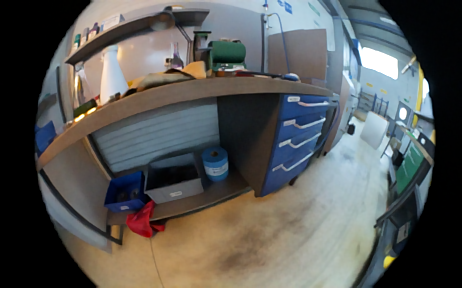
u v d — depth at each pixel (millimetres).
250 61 881
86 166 394
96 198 404
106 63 115
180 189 645
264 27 749
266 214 764
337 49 1318
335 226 524
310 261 359
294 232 597
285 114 357
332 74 817
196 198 705
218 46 490
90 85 295
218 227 682
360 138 1751
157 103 176
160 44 514
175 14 332
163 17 234
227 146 925
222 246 555
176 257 433
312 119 478
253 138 547
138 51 432
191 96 202
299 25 837
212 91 217
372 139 1398
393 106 1628
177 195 659
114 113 133
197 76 255
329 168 1113
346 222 505
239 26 645
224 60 578
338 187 853
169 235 570
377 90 2433
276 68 914
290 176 686
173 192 632
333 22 928
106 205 374
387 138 1777
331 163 1183
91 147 490
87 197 294
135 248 373
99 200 434
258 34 744
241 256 491
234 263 446
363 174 888
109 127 569
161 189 569
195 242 563
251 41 764
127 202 471
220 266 424
